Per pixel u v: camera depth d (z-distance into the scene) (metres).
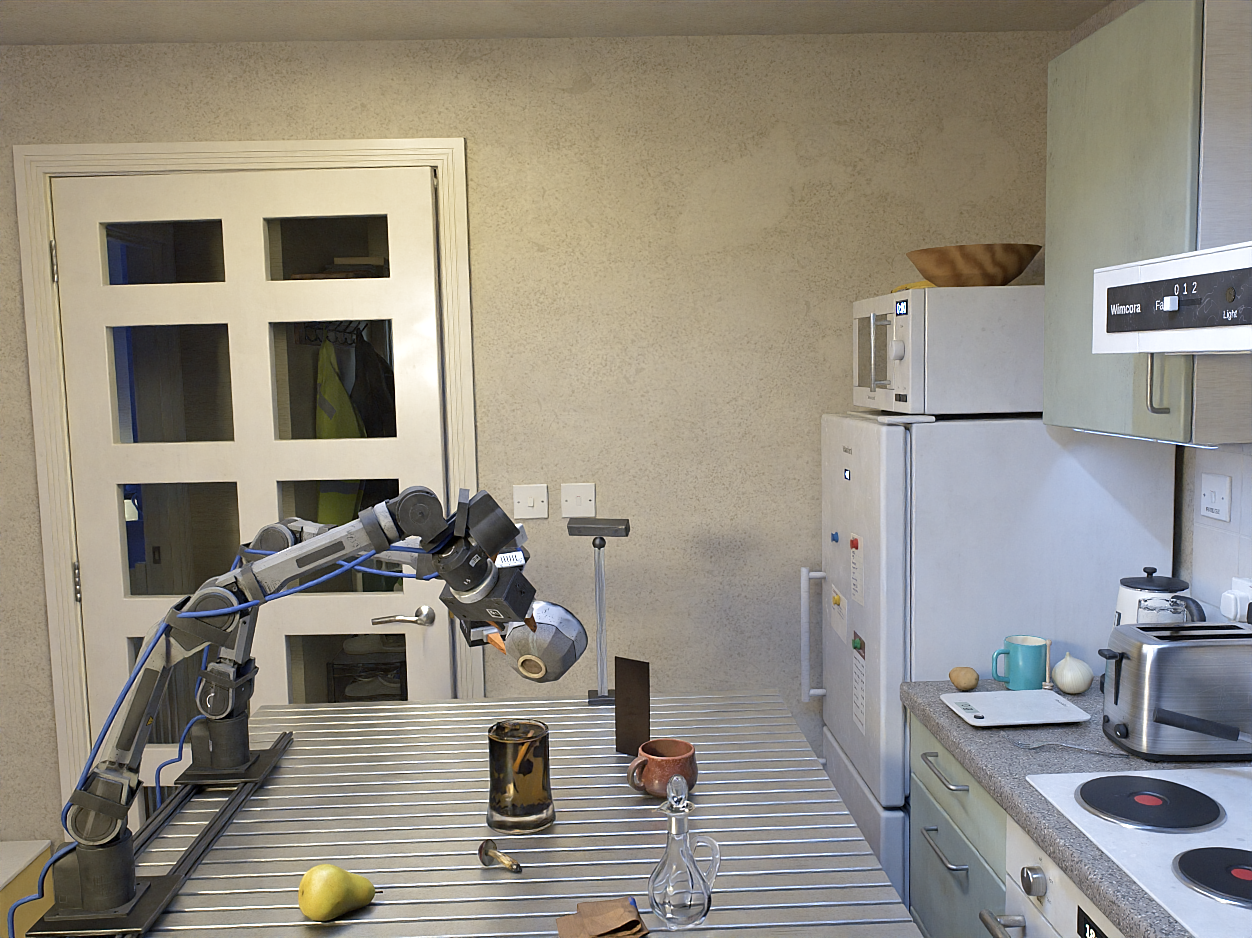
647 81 2.624
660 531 2.731
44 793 2.743
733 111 2.637
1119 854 1.390
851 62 2.635
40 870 2.675
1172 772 1.656
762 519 2.736
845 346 2.701
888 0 2.390
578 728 2.027
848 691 2.473
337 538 1.349
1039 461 2.160
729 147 2.645
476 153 2.627
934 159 2.664
